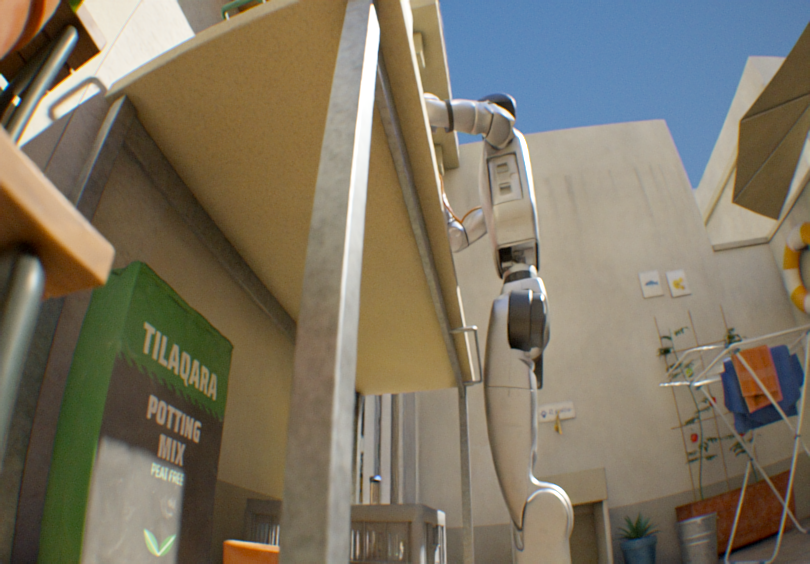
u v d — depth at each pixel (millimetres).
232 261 852
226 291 903
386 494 2487
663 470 2475
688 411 2589
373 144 661
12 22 148
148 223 659
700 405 2579
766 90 1780
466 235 1192
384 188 741
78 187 455
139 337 426
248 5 984
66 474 326
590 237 3377
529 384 678
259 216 790
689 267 3041
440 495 2784
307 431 241
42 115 422
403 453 2599
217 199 745
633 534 2121
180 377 490
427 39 2937
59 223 147
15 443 311
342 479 241
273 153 665
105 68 546
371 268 942
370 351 1308
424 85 3260
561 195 3621
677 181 3407
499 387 688
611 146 3736
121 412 379
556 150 3853
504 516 2627
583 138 3848
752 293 2793
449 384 1564
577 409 2818
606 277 3191
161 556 401
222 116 597
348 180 321
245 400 935
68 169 476
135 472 384
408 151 674
